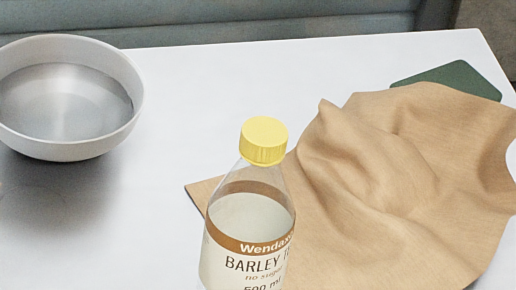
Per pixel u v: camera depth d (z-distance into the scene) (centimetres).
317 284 122.3
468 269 124.7
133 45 283.8
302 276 122.8
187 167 132.3
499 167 131.2
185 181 130.9
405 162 130.5
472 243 128.3
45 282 120.1
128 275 121.7
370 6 292.1
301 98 141.4
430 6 291.8
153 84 140.2
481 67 148.5
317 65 145.5
